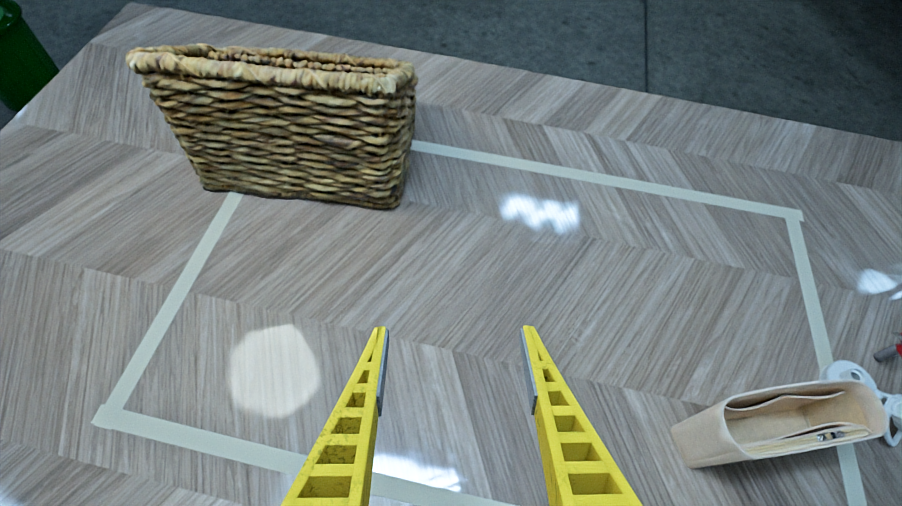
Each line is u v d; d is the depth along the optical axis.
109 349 0.649
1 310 0.670
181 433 0.598
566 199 0.834
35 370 0.628
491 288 0.732
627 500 0.119
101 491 0.558
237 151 0.712
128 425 0.599
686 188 0.863
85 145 0.841
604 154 0.896
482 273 0.746
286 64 0.751
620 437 0.625
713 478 0.603
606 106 0.969
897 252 0.812
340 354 0.664
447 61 1.017
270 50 0.817
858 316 0.740
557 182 0.853
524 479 0.592
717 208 0.842
